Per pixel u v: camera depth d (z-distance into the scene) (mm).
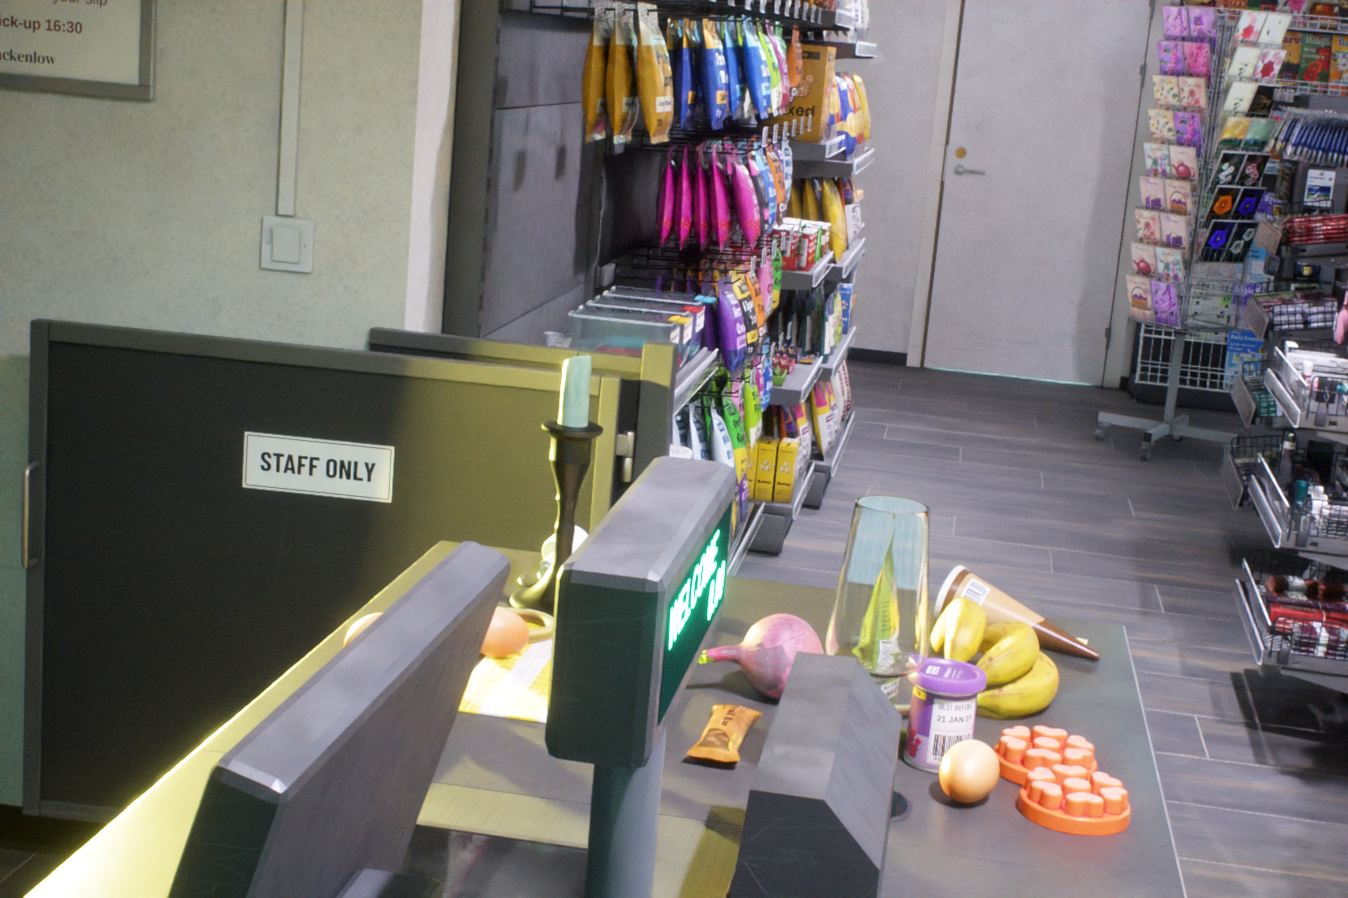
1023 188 9346
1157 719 4633
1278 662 4368
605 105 3376
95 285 3228
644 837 780
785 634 1669
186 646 3187
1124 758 1626
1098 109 9222
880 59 9360
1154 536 6484
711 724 1578
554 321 4076
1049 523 6539
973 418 8351
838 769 1157
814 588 2057
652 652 670
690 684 1717
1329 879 3779
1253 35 7475
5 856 3380
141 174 3179
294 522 3128
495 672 1695
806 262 5683
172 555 3157
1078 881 1371
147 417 3114
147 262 3207
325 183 3134
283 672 3182
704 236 4384
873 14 9324
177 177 3170
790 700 1259
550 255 3963
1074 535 6400
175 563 3160
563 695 677
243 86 3124
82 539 3165
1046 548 6194
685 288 4619
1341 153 5733
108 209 3199
